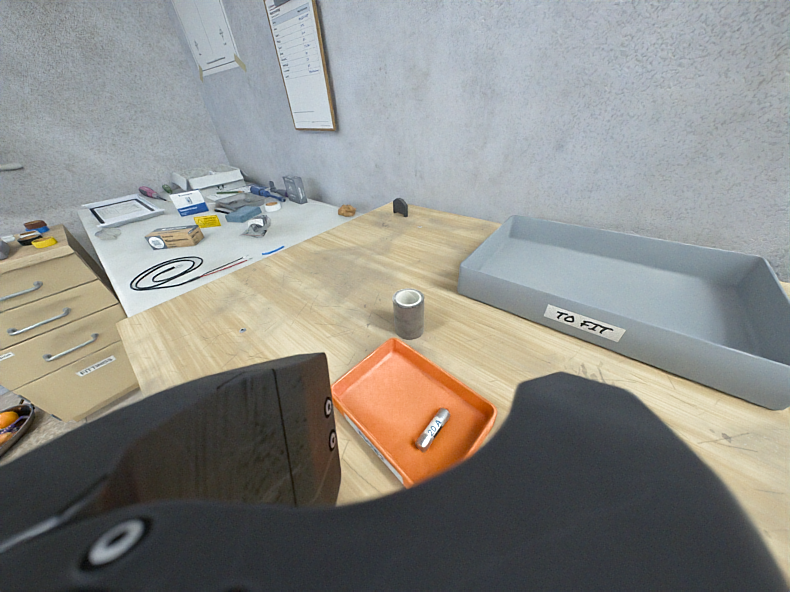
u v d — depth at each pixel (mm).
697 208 397
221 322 358
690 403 231
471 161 580
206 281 561
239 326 349
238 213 840
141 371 298
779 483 184
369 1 558
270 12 727
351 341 314
